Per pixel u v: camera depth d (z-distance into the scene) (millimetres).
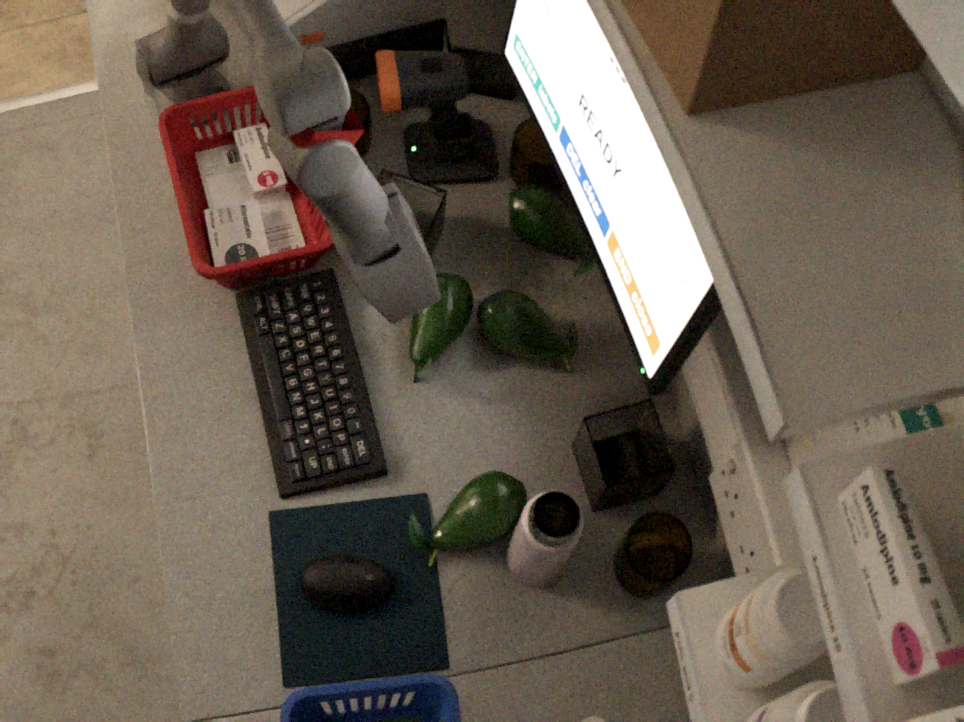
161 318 1361
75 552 2246
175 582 1219
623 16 637
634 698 1040
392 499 1196
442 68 1207
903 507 431
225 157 1434
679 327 830
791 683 674
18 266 2568
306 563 1190
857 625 455
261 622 1177
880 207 539
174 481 1269
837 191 551
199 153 1446
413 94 1217
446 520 1134
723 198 568
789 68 557
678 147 588
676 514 1107
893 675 438
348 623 1151
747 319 535
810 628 588
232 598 1196
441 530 1136
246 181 1410
